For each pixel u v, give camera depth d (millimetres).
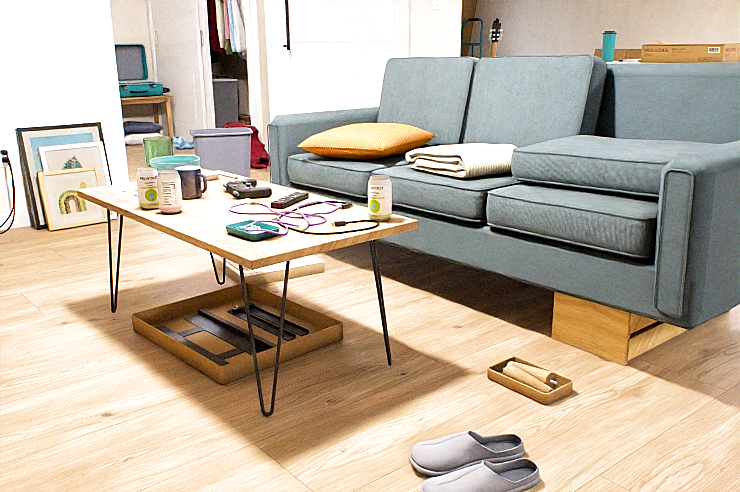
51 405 1905
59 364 2145
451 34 5425
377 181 1936
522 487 1521
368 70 4920
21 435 1763
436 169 2536
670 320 1872
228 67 7332
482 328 2378
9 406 1904
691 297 1818
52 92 3698
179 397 1938
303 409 1868
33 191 3644
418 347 2236
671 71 2490
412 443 1708
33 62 3613
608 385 1985
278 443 1713
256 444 1710
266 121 5624
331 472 1597
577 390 1958
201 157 3903
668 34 7332
